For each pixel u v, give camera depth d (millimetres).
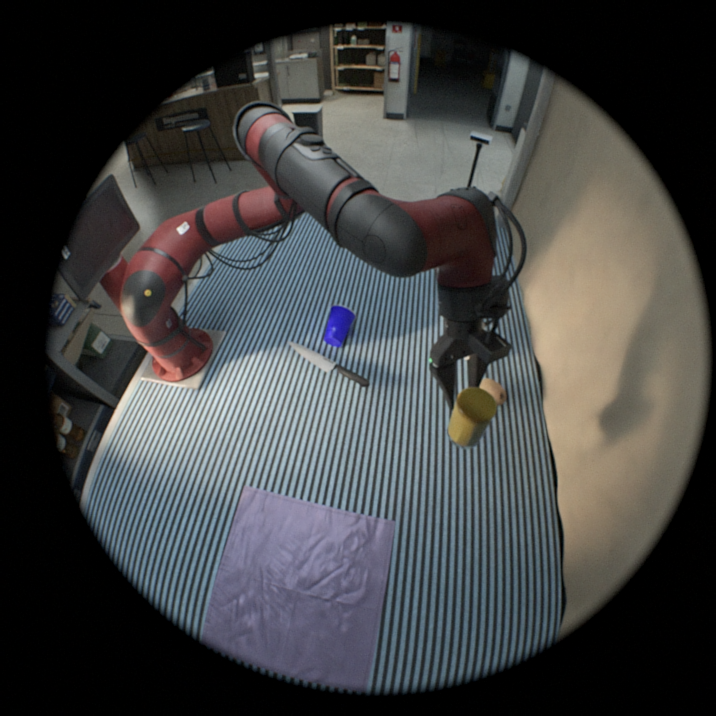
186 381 869
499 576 627
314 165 350
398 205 314
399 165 3567
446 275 407
